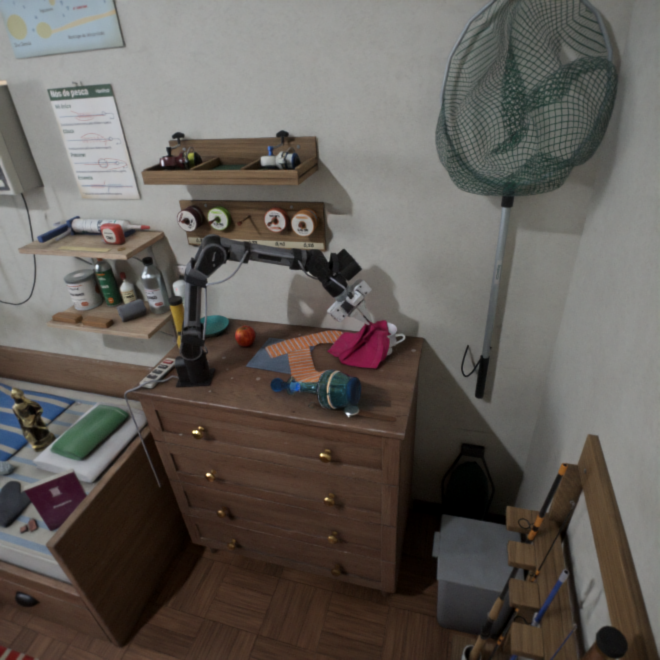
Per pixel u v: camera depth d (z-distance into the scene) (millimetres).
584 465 893
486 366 1397
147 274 1535
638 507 674
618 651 525
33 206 1625
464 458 1679
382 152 1192
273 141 1246
